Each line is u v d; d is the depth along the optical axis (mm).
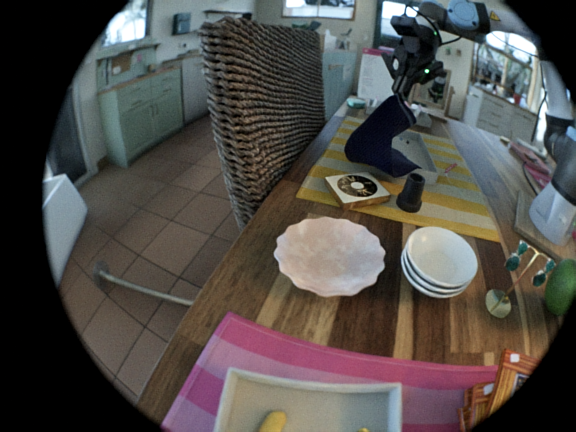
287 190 373
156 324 820
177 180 1735
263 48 336
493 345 174
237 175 355
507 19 221
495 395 96
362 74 870
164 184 1679
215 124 310
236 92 280
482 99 1771
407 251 233
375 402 140
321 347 186
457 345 182
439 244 261
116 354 621
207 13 2525
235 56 263
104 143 1783
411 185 330
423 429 115
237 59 259
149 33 1793
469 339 186
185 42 2411
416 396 143
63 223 887
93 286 853
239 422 118
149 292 880
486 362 159
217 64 255
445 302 226
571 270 148
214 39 237
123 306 834
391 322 210
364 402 141
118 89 1422
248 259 261
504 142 803
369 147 389
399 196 357
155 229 1290
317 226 289
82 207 1149
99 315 738
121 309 817
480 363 160
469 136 743
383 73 839
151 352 703
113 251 1083
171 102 2193
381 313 218
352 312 219
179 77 2161
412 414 130
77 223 1059
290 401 140
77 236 1080
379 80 862
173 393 126
